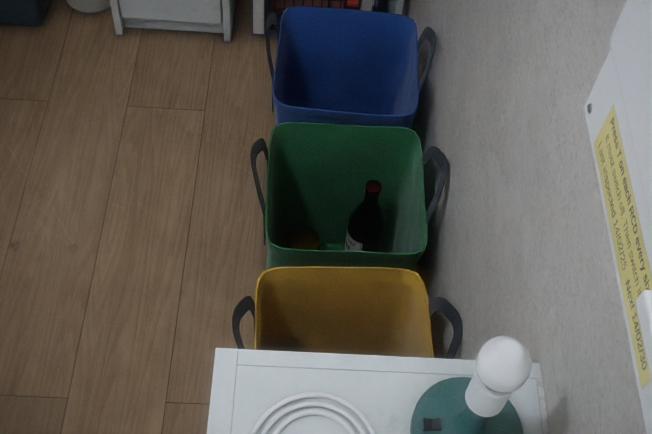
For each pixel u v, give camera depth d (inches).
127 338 69.92
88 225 75.69
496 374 27.63
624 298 17.31
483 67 50.08
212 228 76.45
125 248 74.65
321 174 68.41
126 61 86.92
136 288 72.54
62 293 71.78
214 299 72.49
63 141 80.68
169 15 86.58
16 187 77.39
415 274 57.09
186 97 84.81
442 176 58.69
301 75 76.80
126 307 71.48
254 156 58.33
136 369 68.48
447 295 57.42
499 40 46.42
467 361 35.48
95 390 67.25
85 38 88.29
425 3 75.26
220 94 85.35
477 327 47.93
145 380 68.01
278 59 67.81
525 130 40.15
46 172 78.55
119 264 73.72
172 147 81.21
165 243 75.23
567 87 34.23
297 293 59.12
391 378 34.81
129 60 87.02
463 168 54.36
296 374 34.61
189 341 70.17
